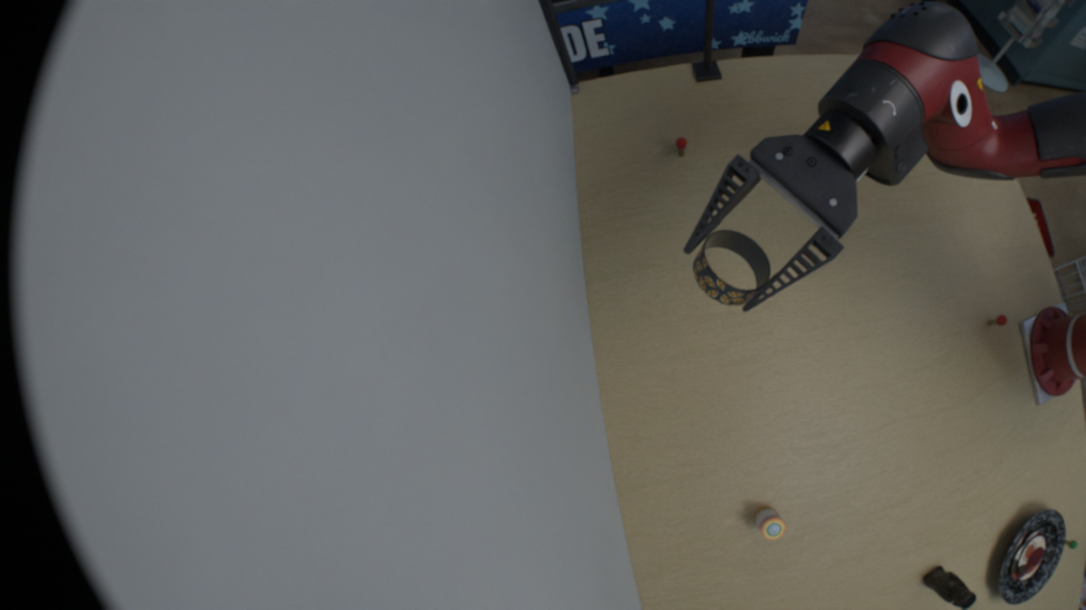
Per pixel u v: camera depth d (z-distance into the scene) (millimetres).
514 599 179
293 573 56
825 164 264
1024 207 658
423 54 202
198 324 53
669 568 496
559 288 485
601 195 701
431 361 186
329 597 65
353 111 137
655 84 783
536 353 358
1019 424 516
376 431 127
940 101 238
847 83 249
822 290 627
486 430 227
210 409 51
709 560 498
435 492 154
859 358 587
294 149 100
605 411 583
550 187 518
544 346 385
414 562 117
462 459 189
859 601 448
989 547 443
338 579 73
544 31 578
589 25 981
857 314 611
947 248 638
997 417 528
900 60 227
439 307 206
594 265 660
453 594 130
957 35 208
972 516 473
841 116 253
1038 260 616
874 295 619
